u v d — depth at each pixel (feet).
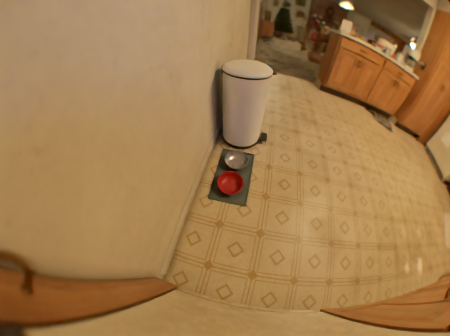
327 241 2.381
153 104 1.210
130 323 0.452
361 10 8.334
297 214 2.737
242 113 2.844
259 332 0.723
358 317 0.797
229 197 2.962
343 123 4.517
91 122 0.669
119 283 0.920
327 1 10.570
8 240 0.213
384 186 2.993
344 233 2.428
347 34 3.320
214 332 0.648
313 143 3.844
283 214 2.750
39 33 0.189
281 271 2.157
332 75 4.964
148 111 1.172
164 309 0.801
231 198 2.950
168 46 1.107
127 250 1.177
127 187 1.116
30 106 0.299
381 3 3.841
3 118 0.187
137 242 1.337
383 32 10.106
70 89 0.474
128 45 0.711
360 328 0.534
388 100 4.421
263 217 2.730
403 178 3.116
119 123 0.895
